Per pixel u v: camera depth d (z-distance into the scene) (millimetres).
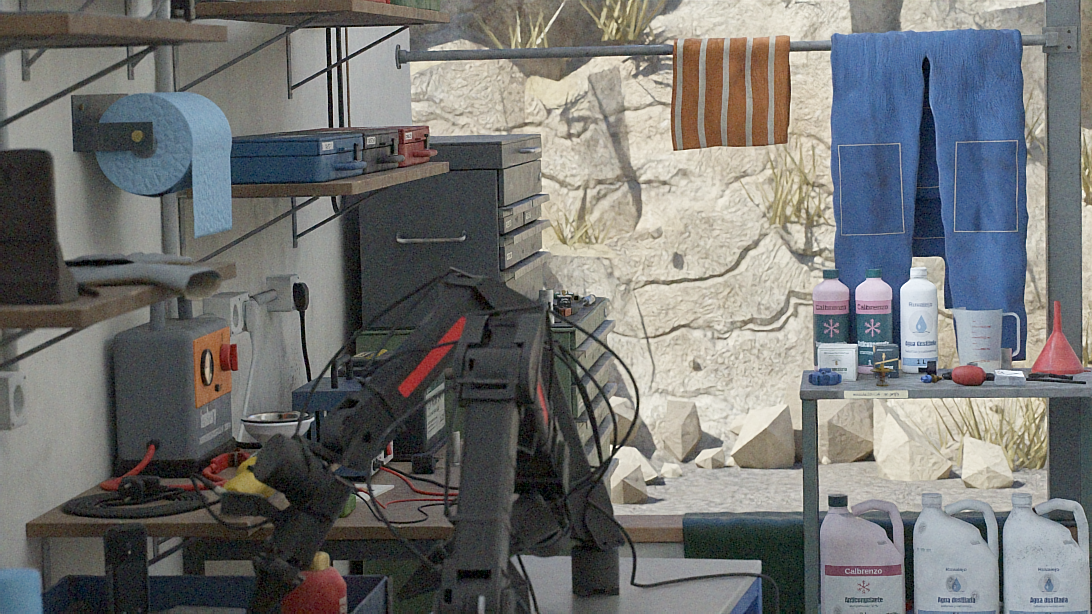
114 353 3596
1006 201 5754
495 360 2673
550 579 3226
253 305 4235
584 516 3077
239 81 4426
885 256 5807
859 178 5794
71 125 3474
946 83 5766
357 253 5449
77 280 2690
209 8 3920
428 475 4459
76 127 3481
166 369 3585
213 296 4197
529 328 2719
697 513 6131
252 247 4504
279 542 2914
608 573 3110
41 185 2501
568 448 2930
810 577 5577
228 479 3579
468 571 2578
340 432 2916
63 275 2509
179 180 3493
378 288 5244
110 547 3159
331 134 4174
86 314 2464
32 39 2487
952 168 5781
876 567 5682
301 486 2893
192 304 4093
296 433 2914
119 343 3590
